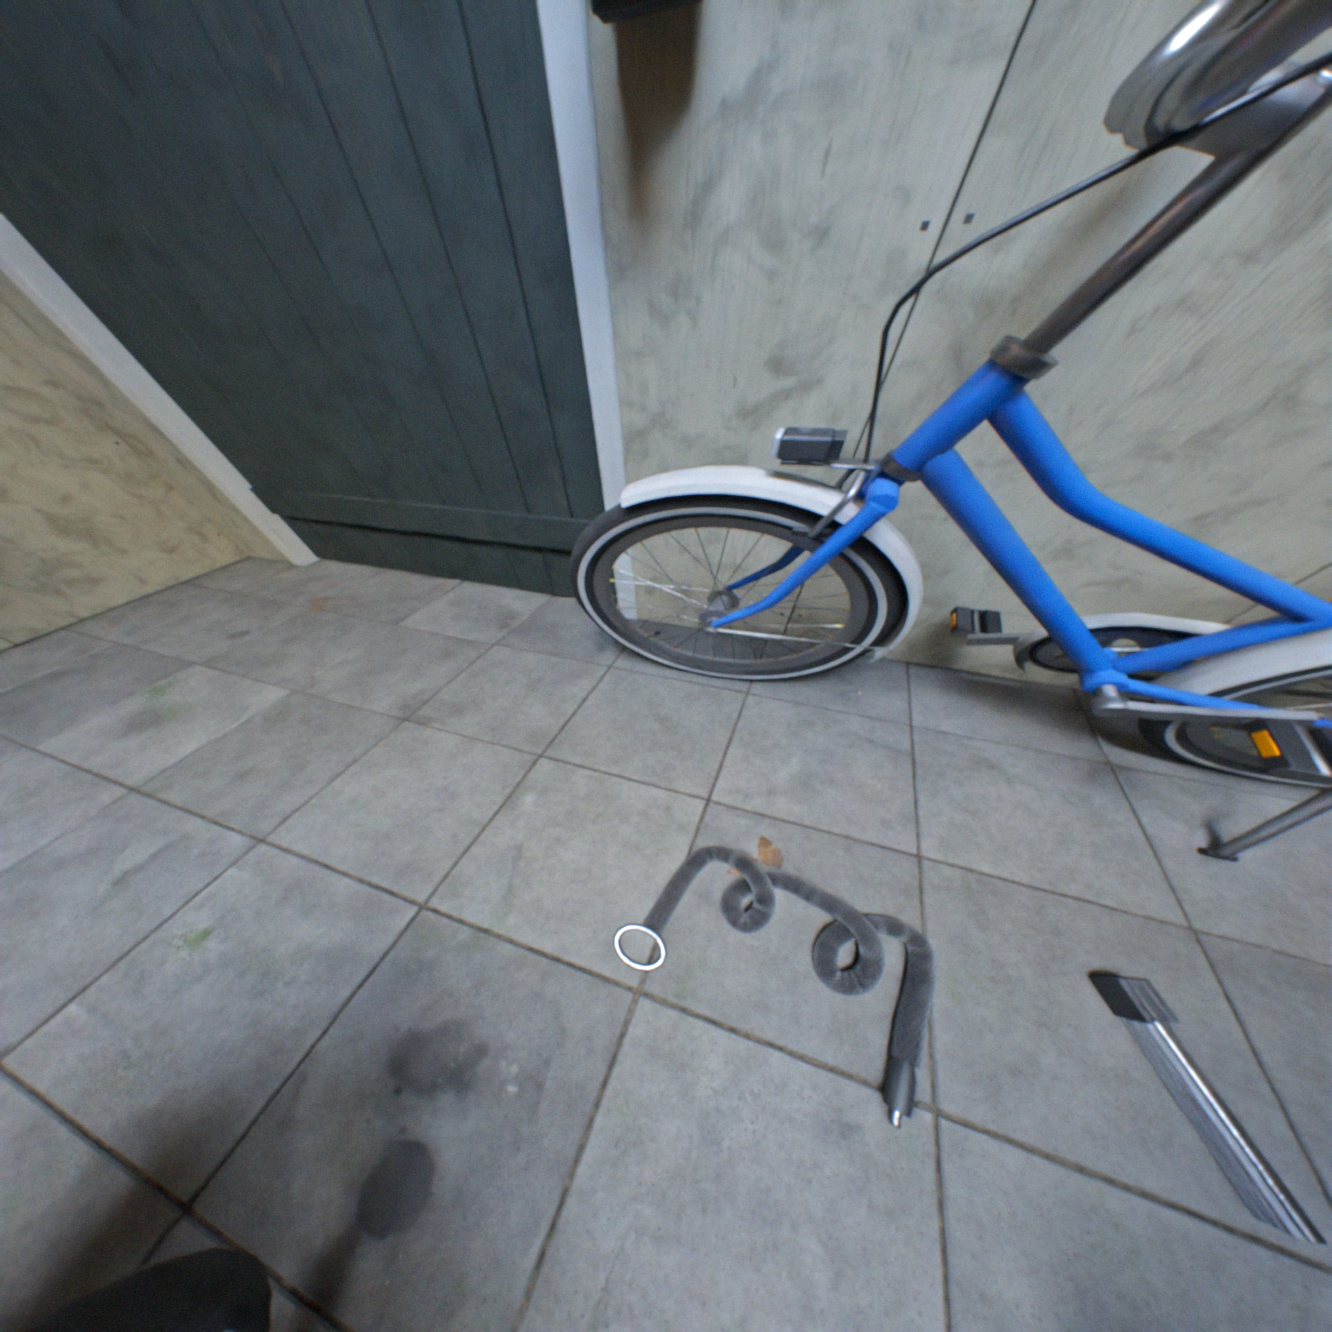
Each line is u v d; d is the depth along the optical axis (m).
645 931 0.493
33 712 0.820
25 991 0.468
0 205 0.682
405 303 0.625
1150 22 0.289
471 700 0.818
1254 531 0.510
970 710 0.766
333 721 0.782
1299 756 0.391
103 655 0.962
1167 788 0.632
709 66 0.355
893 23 0.316
